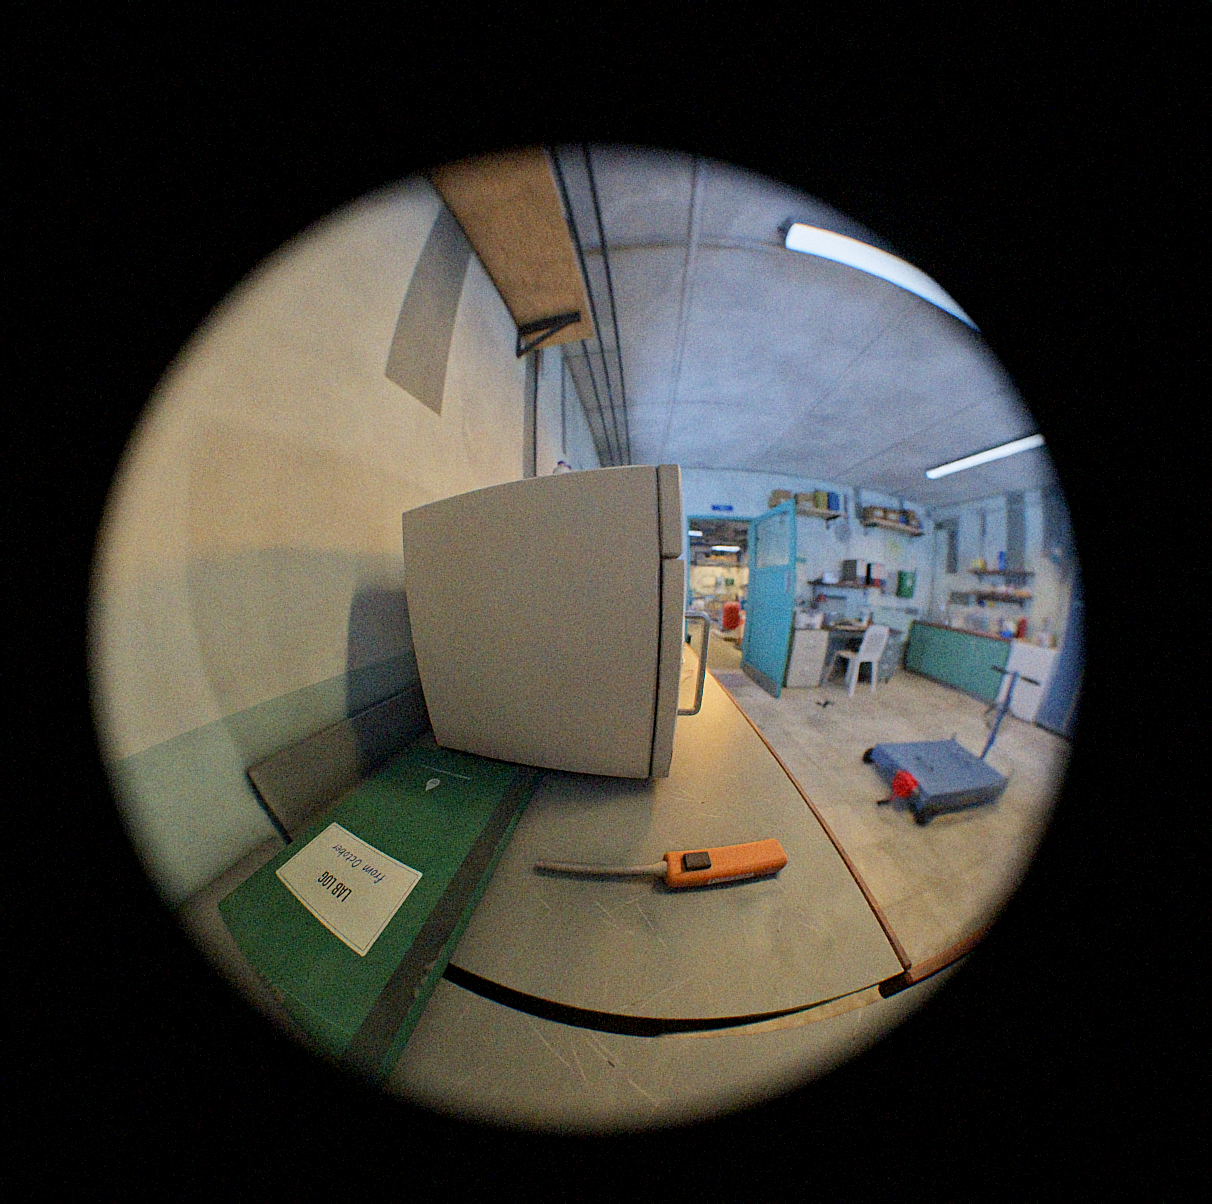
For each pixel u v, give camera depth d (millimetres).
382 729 292
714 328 748
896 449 1137
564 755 279
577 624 239
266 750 143
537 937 112
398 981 57
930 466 1070
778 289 409
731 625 4756
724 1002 57
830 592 2531
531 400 725
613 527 211
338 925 74
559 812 236
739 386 1166
